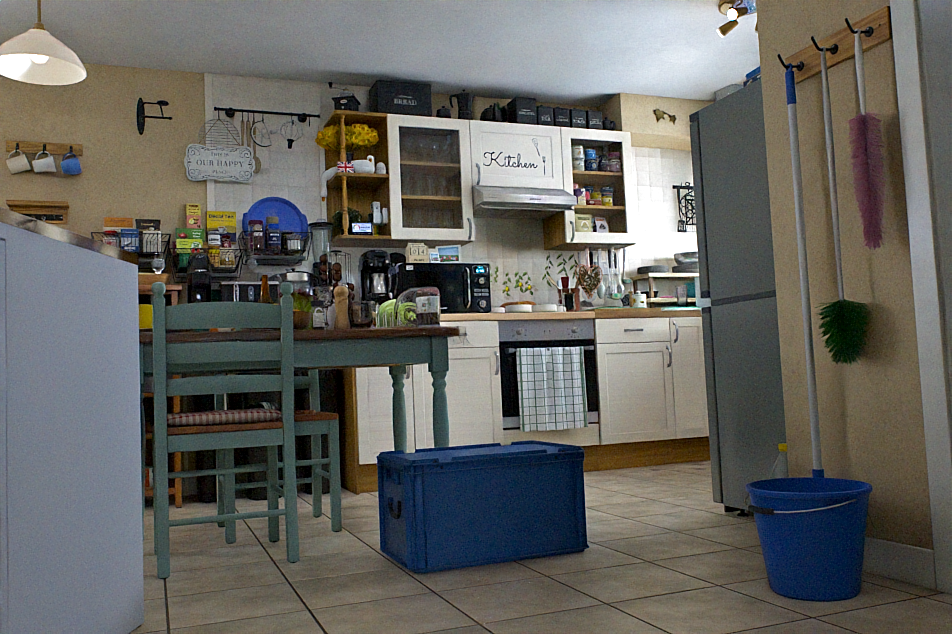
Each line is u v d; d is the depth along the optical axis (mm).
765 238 2950
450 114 4963
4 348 1508
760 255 2975
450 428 4431
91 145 4470
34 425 1595
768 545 2052
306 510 3781
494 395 4531
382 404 4307
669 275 5450
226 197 4697
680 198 5813
